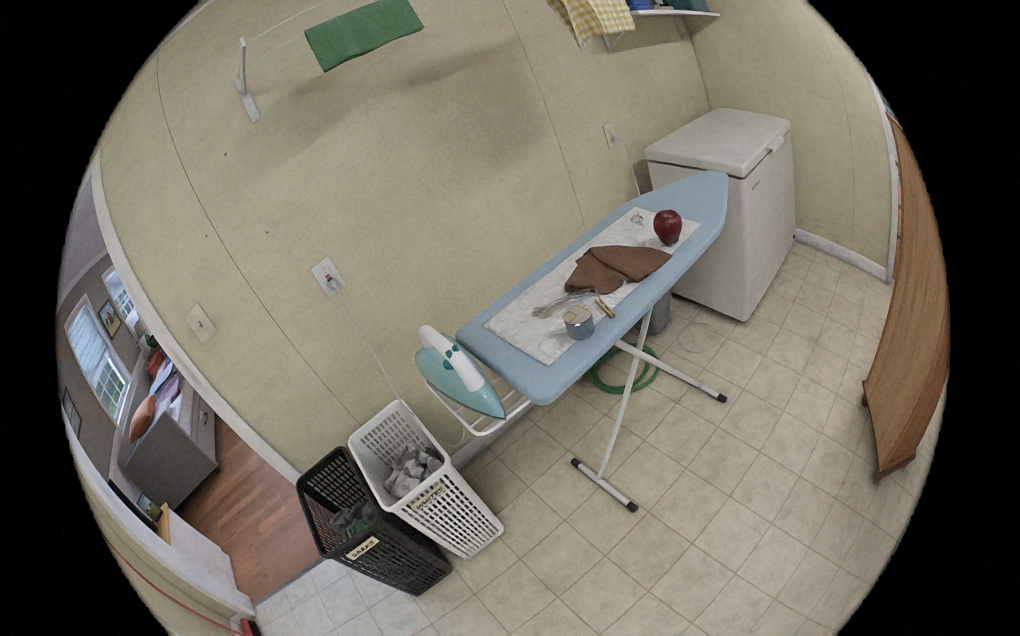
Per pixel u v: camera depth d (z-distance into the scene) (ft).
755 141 4.501
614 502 4.655
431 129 3.857
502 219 4.810
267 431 3.936
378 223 3.948
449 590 4.412
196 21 1.476
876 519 2.381
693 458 4.647
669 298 6.220
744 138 4.670
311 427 4.276
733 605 2.960
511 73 4.069
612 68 4.837
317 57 2.219
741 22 4.189
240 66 1.770
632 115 5.398
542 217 5.147
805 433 4.055
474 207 4.530
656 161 5.314
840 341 4.659
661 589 3.550
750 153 4.246
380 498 3.666
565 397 6.217
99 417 5.386
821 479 3.467
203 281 3.005
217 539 6.067
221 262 3.073
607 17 2.604
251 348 3.555
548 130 4.682
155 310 2.688
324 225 3.614
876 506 2.531
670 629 3.103
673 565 3.718
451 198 4.321
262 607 4.594
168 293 2.770
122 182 1.913
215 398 3.378
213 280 3.074
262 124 2.808
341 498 4.859
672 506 4.294
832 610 1.878
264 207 3.167
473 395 2.628
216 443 8.761
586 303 3.061
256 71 2.488
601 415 5.726
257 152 2.901
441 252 4.507
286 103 2.860
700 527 3.925
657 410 5.414
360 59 3.075
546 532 4.674
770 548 3.252
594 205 5.604
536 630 3.677
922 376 1.742
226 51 2.122
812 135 4.779
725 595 3.116
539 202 5.030
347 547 3.351
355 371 4.395
